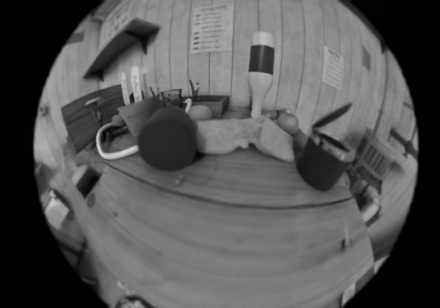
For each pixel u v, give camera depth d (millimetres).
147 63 403
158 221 76
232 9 212
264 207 103
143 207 84
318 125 101
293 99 441
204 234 74
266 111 452
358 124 368
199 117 231
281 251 58
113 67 376
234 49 355
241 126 189
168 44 342
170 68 429
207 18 253
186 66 423
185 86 488
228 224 83
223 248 64
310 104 429
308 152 115
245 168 145
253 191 114
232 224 83
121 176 112
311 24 164
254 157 166
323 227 65
